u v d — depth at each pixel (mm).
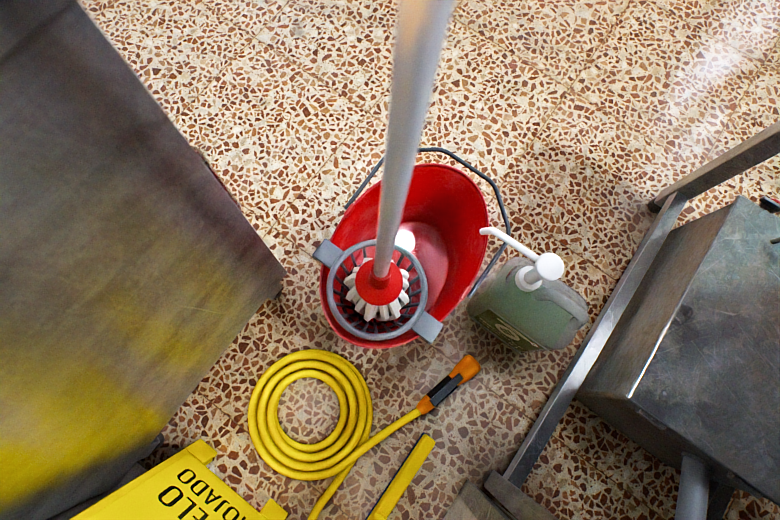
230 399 970
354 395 949
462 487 930
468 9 1243
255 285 769
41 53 236
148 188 375
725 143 1149
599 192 1108
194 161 407
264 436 921
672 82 1193
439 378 988
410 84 205
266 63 1187
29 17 218
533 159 1128
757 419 726
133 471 894
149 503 686
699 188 944
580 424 968
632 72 1199
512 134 1145
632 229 1085
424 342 1008
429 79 204
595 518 922
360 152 1124
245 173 1105
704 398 732
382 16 1232
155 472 758
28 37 227
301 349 1000
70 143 284
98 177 321
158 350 589
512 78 1188
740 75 1201
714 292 778
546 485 936
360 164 1116
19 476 483
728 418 725
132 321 486
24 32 220
